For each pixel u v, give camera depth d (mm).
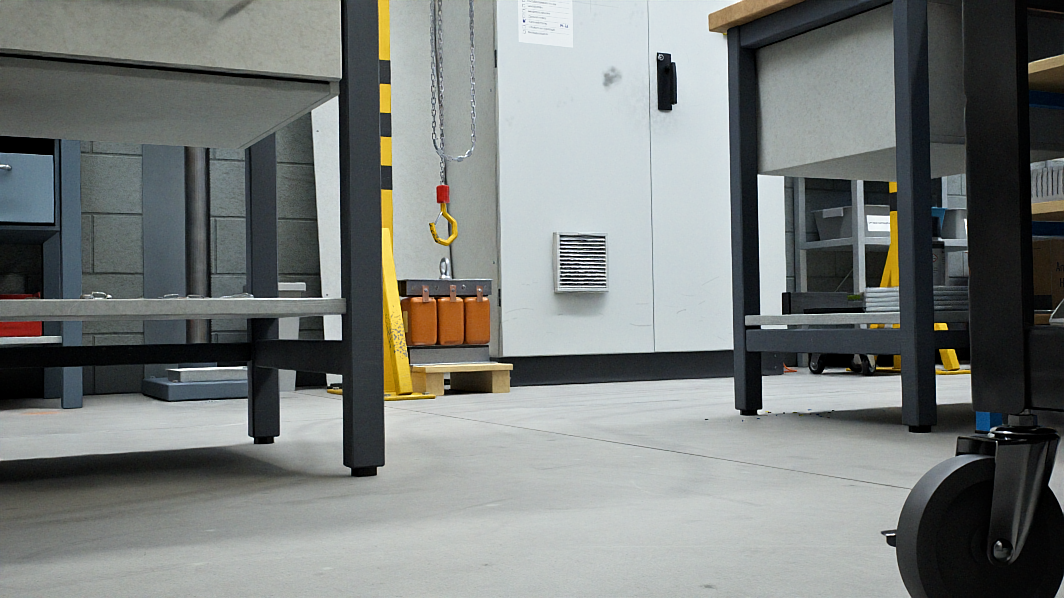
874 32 2295
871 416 2510
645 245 4162
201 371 3510
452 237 3699
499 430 2317
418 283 3607
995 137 772
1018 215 752
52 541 1179
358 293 1639
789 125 2519
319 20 1620
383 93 3552
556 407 2929
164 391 3471
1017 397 754
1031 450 761
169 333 4006
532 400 3215
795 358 5248
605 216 4090
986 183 780
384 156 3547
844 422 2374
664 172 4208
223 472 1717
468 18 4119
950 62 2226
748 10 2515
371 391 1644
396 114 4244
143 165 3984
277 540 1157
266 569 1019
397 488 1512
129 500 1453
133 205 3970
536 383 3978
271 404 2134
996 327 772
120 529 1241
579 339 4029
